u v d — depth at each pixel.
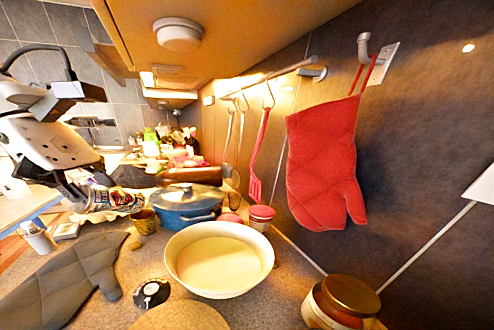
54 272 0.343
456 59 0.163
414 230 0.211
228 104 0.690
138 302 0.290
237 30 0.297
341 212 0.267
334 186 0.262
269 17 0.260
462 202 0.173
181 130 1.529
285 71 0.303
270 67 0.415
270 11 0.246
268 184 0.505
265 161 0.501
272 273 0.355
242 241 0.389
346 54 0.252
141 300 0.291
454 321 0.191
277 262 0.380
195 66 0.490
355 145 0.260
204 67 0.499
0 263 1.319
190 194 0.493
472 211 0.168
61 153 0.266
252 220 0.439
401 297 0.234
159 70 0.490
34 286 0.313
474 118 0.158
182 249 0.362
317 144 0.257
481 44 0.149
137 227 0.446
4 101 0.228
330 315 0.249
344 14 0.246
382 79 0.216
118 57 0.654
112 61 0.698
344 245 0.303
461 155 0.169
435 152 0.184
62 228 0.470
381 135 0.227
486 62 0.148
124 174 0.997
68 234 0.450
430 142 0.187
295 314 0.280
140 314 0.278
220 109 0.785
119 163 1.280
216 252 0.359
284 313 0.281
